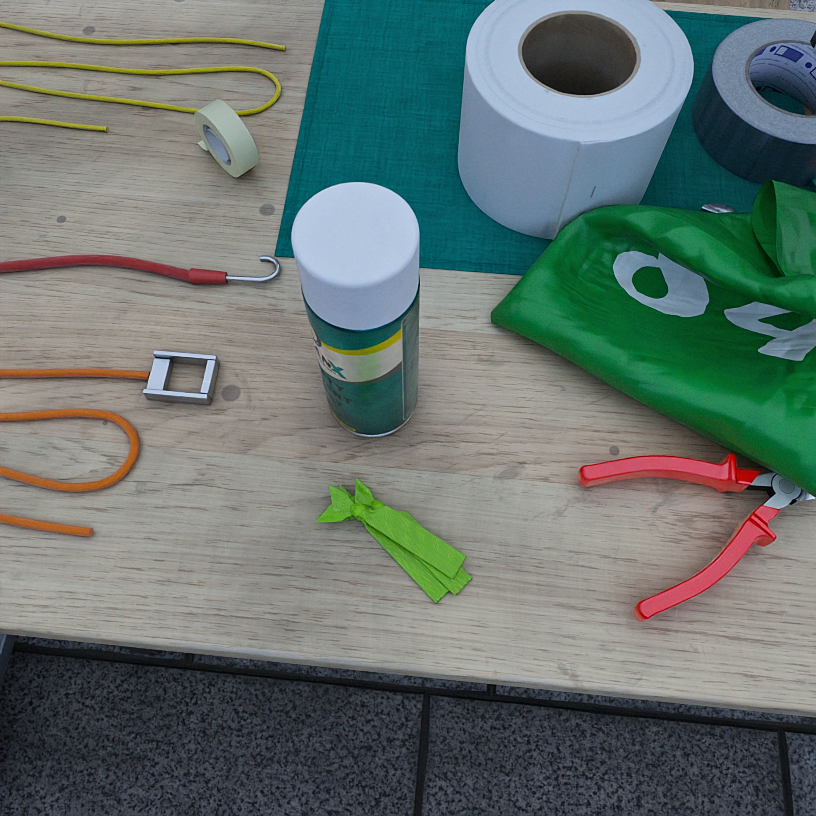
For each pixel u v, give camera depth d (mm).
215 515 491
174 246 578
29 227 585
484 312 554
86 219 588
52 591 471
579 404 523
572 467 504
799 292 451
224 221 588
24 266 563
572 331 509
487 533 486
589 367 510
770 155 574
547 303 520
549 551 481
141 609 466
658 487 499
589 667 452
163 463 506
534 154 504
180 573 475
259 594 470
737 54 593
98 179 605
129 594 470
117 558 479
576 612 465
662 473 487
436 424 517
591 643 458
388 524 478
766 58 609
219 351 540
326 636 460
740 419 468
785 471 460
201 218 589
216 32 673
